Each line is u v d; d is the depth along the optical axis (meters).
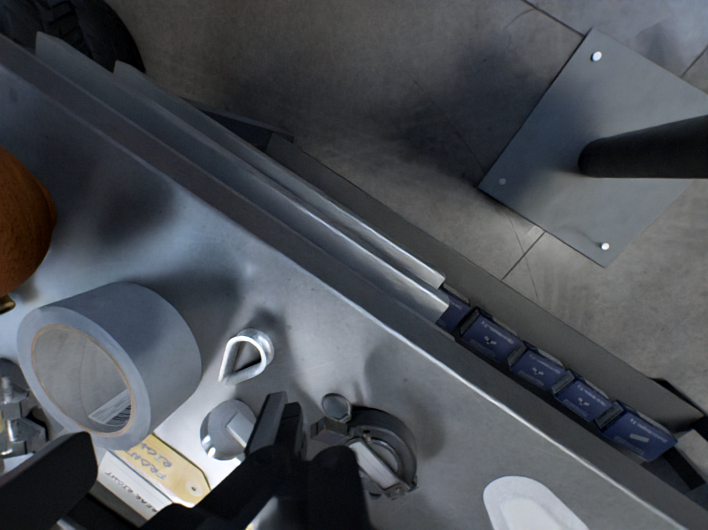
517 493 0.191
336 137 1.001
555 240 0.931
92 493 0.325
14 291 0.256
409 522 0.222
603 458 0.188
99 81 0.333
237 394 0.227
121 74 0.422
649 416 0.851
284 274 0.186
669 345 0.939
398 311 0.205
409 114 0.928
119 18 1.037
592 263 0.925
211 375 0.228
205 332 0.217
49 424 0.305
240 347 0.213
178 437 0.260
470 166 0.929
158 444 0.268
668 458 1.005
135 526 0.323
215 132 0.413
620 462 0.196
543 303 0.994
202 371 0.229
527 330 0.864
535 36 0.801
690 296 0.888
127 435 0.200
